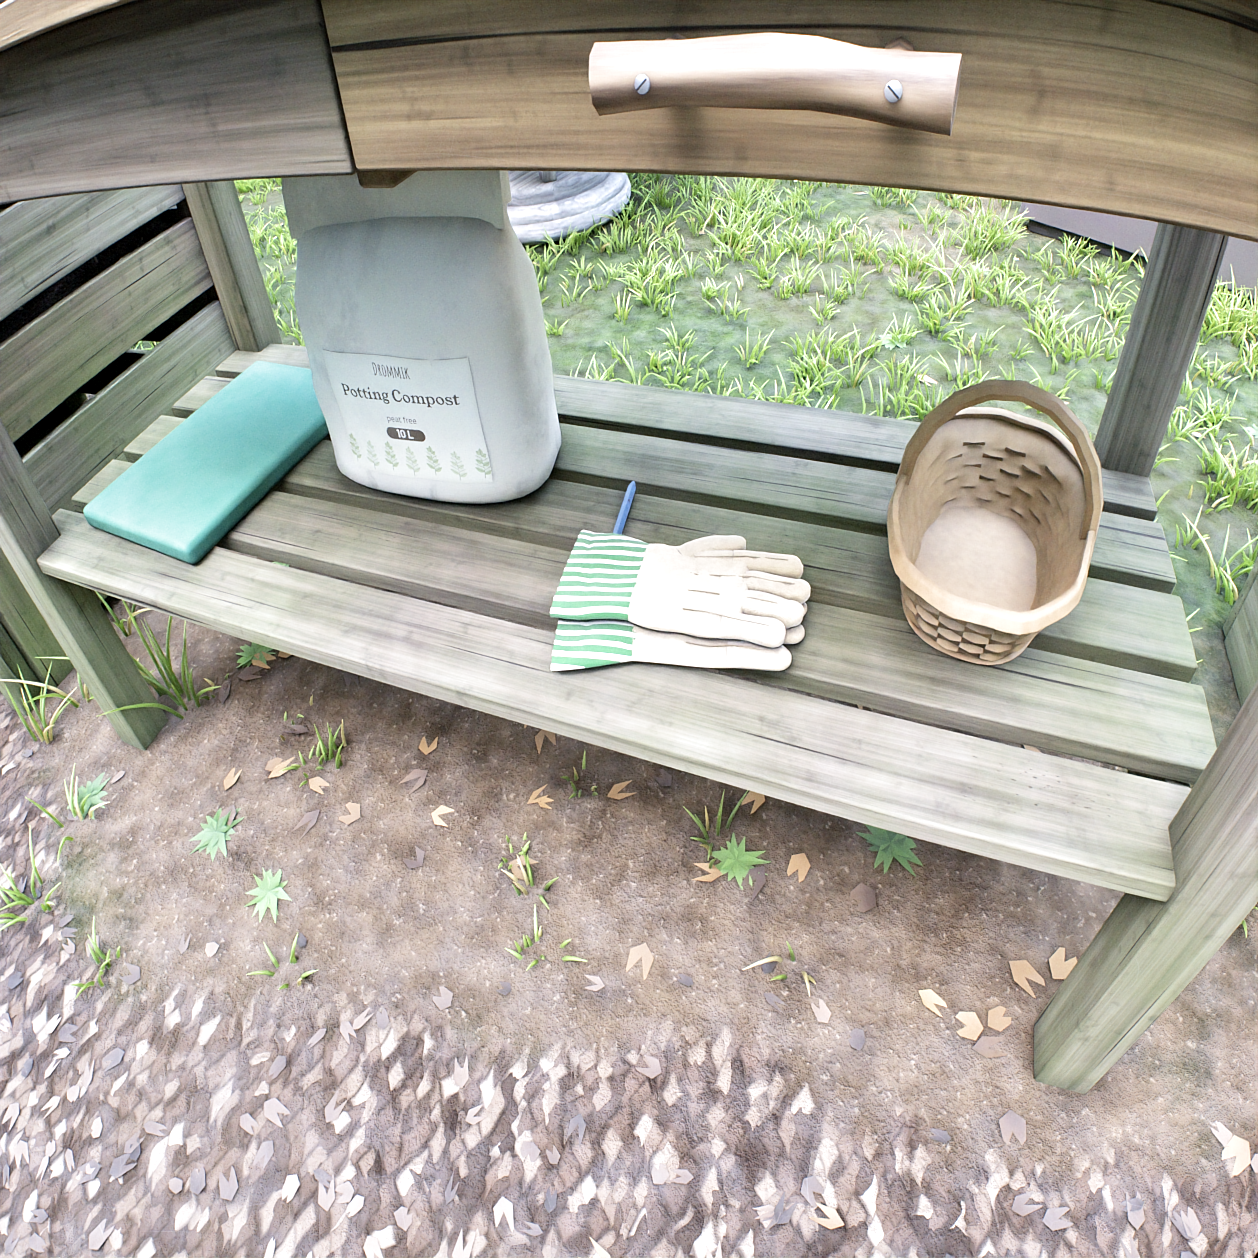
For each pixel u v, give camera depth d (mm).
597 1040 804
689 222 2375
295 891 950
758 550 795
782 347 1780
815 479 867
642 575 733
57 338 1163
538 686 696
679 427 965
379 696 1162
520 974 859
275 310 2163
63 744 1148
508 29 346
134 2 403
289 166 436
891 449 894
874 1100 736
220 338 1508
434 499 885
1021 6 268
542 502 884
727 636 680
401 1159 737
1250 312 1664
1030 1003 780
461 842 979
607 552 761
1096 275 1910
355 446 881
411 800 1029
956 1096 728
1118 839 541
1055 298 1862
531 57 351
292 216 783
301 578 831
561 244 2345
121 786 1083
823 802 600
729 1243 667
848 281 1994
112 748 1135
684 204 2489
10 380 1095
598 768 1037
